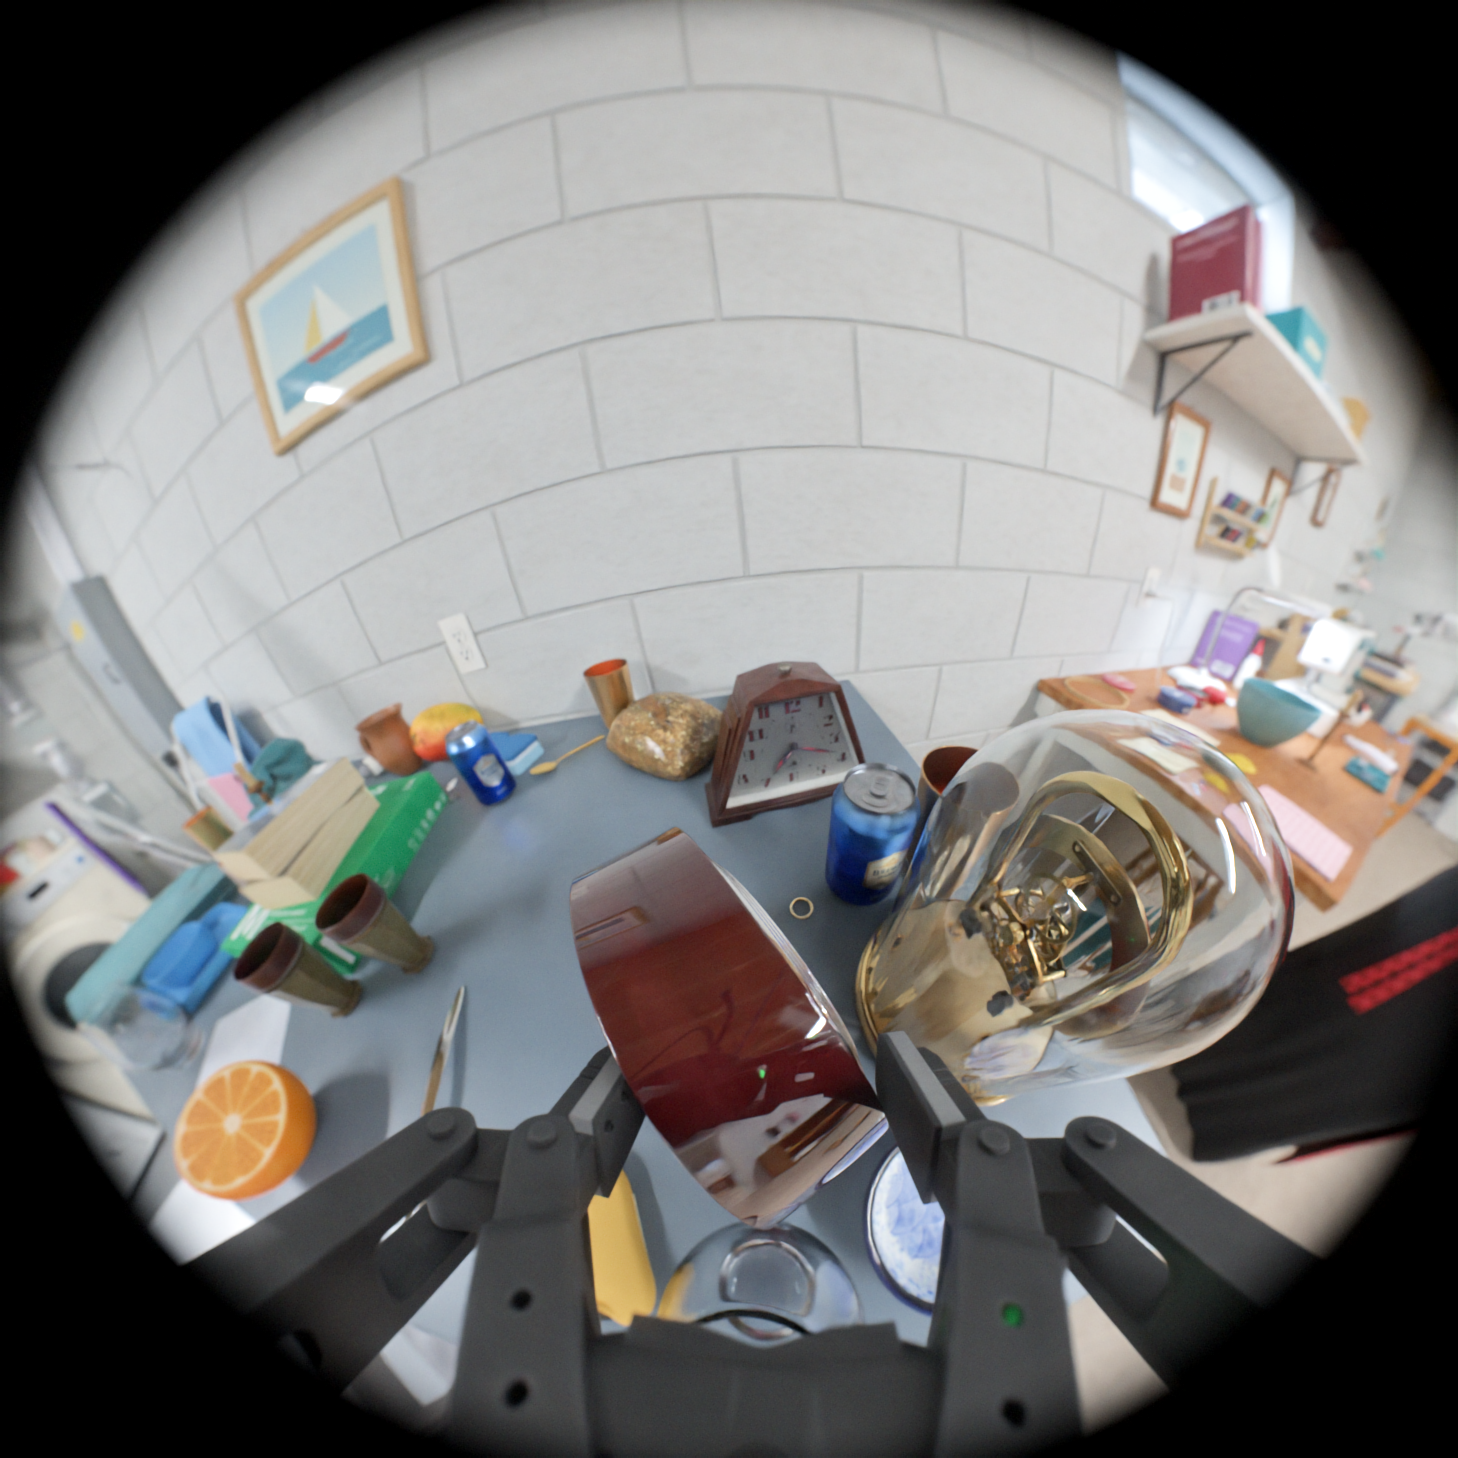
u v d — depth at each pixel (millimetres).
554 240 198
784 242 235
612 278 247
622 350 312
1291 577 514
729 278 265
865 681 658
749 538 492
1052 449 404
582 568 487
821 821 356
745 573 527
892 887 257
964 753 259
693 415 379
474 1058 165
